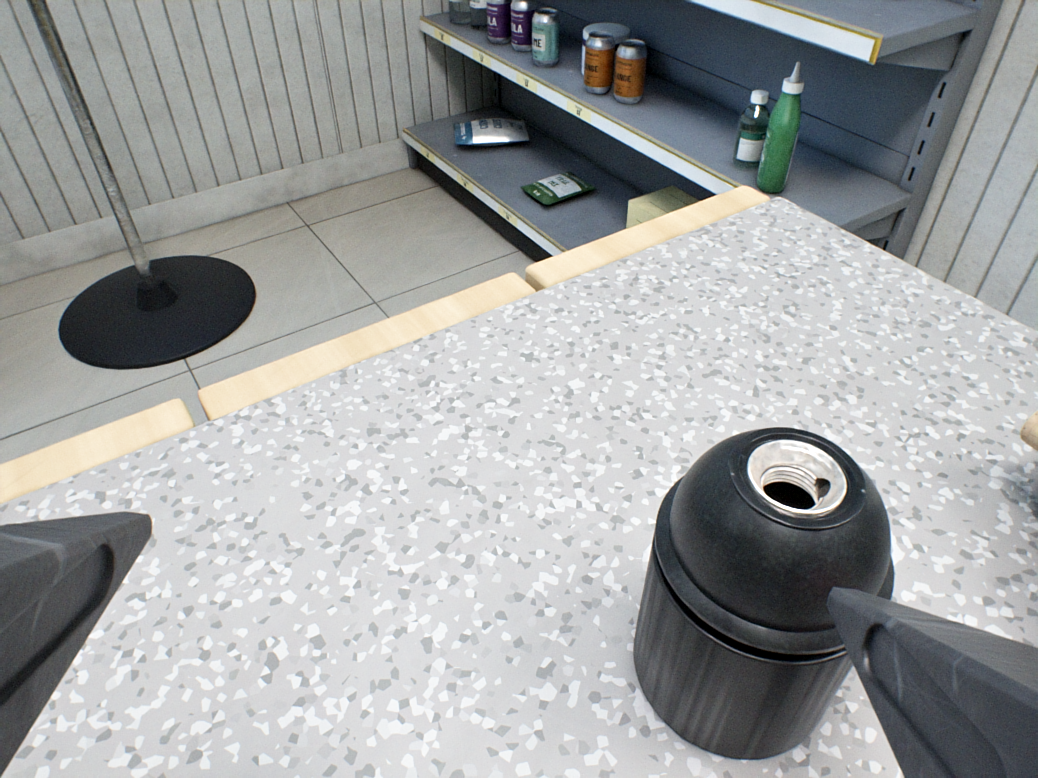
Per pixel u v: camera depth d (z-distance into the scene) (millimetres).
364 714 148
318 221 2167
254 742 144
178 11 1817
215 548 178
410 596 168
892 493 190
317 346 238
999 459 198
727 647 119
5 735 66
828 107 1431
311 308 1847
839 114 1417
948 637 80
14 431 1534
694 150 1479
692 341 236
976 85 1241
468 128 2193
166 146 1975
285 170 2194
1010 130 1225
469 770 140
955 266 1393
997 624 162
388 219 2173
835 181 1379
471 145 2217
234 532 182
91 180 1918
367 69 2166
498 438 205
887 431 206
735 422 209
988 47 1204
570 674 154
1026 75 1174
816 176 1394
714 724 135
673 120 1588
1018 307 1322
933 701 77
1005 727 66
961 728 73
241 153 2097
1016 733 65
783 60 1475
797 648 114
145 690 152
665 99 1675
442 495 190
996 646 79
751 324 242
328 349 237
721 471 119
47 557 71
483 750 143
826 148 1469
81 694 151
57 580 72
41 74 1733
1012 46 1175
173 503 188
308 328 1788
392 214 2195
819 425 208
